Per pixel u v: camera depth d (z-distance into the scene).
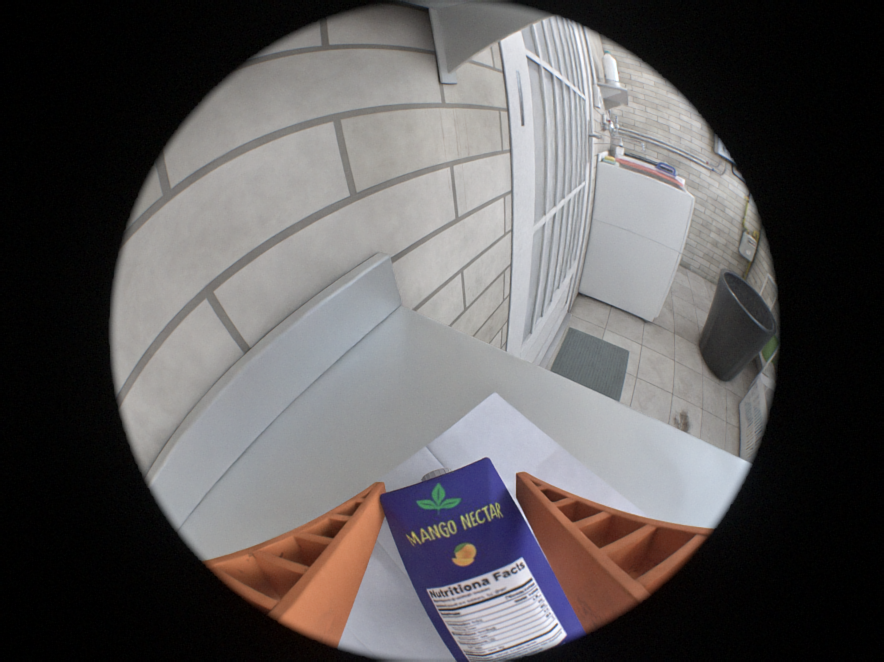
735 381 0.799
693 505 0.067
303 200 0.131
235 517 0.093
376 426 0.146
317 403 0.160
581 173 0.747
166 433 0.081
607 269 1.274
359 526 0.059
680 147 1.012
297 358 0.154
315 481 0.120
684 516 0.066
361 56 0.094
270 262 0.130
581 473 0.109
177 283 0.080
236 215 0.099
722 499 0.056
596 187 1.024
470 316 0.374
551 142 0.447
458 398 0.154
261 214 0.112
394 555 0.090
